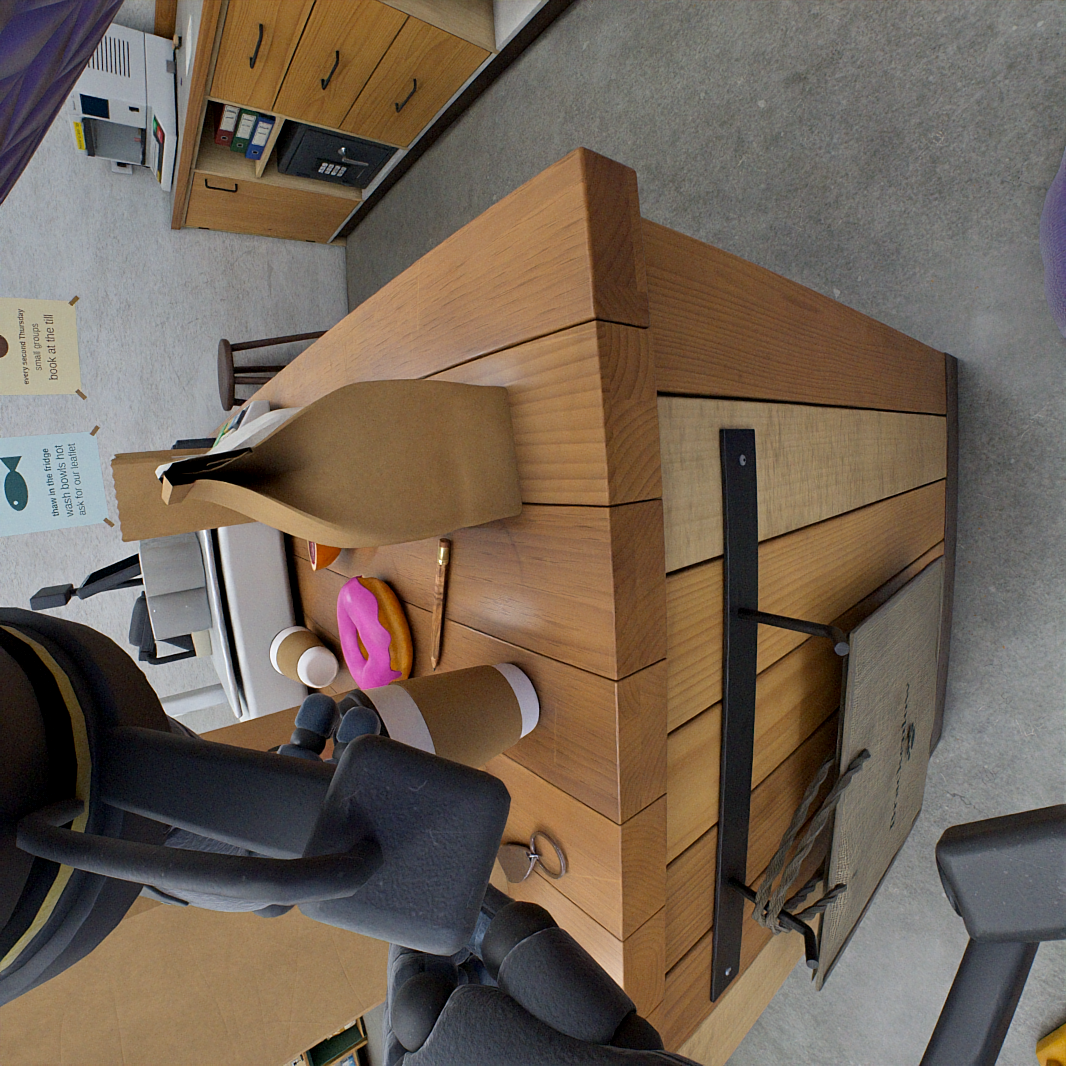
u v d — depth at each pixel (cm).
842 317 44.9
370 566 47.4
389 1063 11.5
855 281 90.0
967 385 78.6
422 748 24.0
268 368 245.8
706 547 31.5
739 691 34.5
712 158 107.9
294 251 261.9
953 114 72.9
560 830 29.8
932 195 77.6
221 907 12.1
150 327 222.9
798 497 39.5
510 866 33.7
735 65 99.4
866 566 51.6
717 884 35.6
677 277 28.8
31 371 194.9
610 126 128.0
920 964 92.3
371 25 127.6
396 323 37.5
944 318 79.7
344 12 122.1
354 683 57.0
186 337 233.2
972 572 81.5
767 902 33.6
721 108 103.8
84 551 211.6
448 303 31.7
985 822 8.5
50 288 196.7
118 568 116.0
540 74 144.5
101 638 8.8
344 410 23.0
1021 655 76.6
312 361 54.3
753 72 96.8
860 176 85.7
